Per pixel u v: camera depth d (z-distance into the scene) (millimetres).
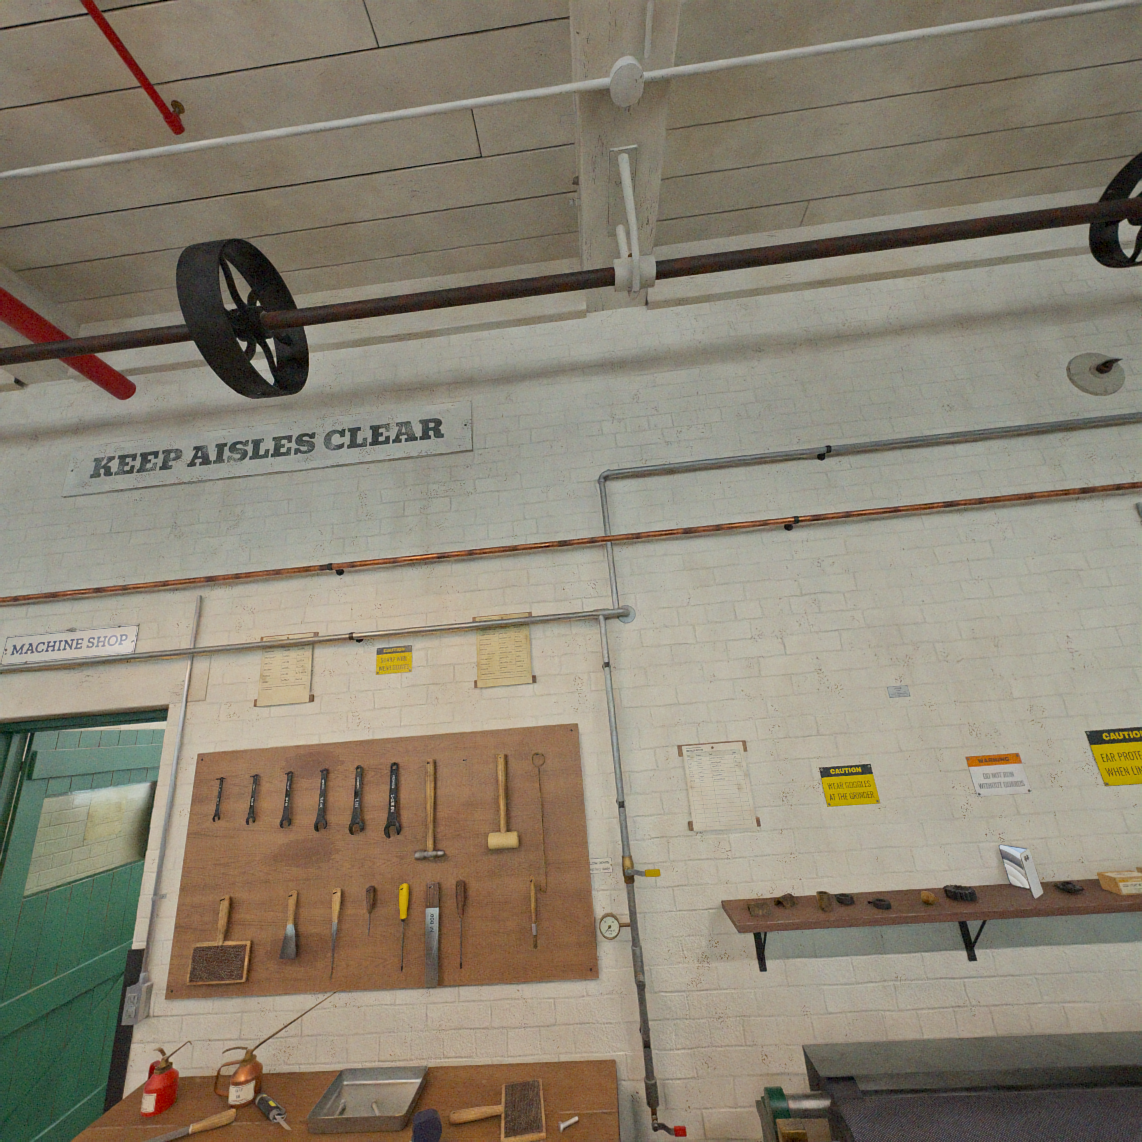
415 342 2422
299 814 1803
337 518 2172
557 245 2357
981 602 1840
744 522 1919
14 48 1568
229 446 2311
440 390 2326
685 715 1811
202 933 1715
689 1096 1492
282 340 1991
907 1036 1490
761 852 1663
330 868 1742
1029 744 1690
